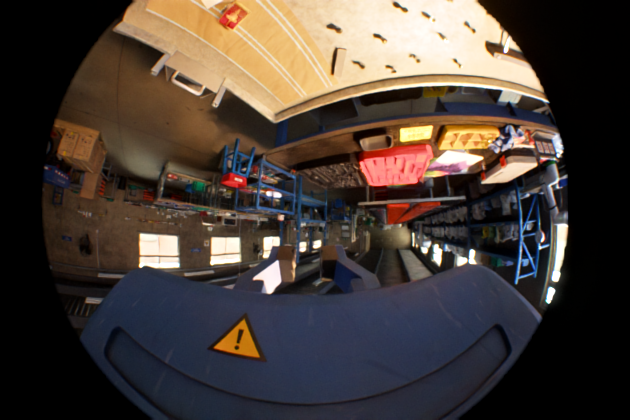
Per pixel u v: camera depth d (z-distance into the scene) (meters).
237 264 7.252
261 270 0.071
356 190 4.295
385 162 0.652
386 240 16.735
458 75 0.209
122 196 2.842
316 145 0.600
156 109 0.922
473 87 0.419
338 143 0.573
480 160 0.443
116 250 2.432
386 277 6.878
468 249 2.241
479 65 0.124
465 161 0.502
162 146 1.654
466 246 2.533
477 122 0.248
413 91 0.666
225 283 5.319
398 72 0.305
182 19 0.105
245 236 7.996
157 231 4.051
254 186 2.168
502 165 0.316
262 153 2.229
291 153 0.679
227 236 6.990
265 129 1.615
